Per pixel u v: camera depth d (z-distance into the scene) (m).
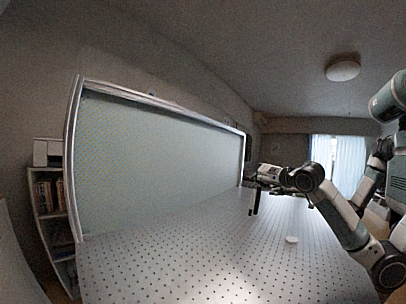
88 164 0.316
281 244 0.382
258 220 0.580
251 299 0.184
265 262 0.303
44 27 0.272
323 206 0.219
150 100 0.452
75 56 0.524
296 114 3.187
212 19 0.873
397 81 0.125
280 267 0.273
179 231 0.460
